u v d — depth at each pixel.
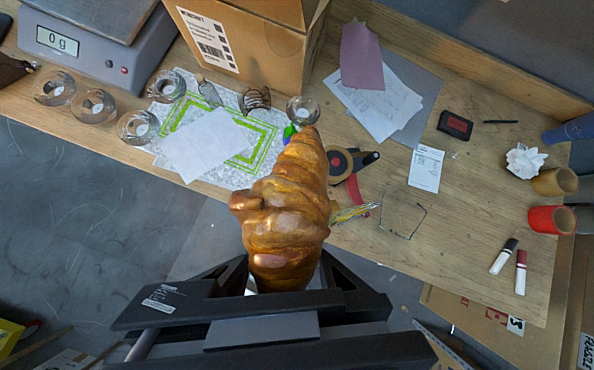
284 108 0.491
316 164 0.112
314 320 0.059
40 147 1.223
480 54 0.502
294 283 0.094
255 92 0.488
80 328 1.109
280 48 0.347
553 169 0.511
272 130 0.474
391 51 0.551
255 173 0.453
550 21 0.417
